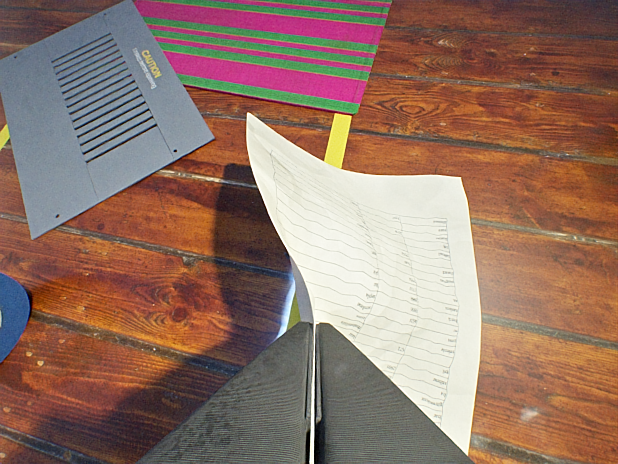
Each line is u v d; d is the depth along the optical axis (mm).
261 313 219
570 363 187
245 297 224
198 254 242
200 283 232
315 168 219
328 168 236
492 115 267
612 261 208
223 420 53
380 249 189
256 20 349
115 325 226
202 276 235
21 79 348
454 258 219
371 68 305
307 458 58
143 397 204
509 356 192
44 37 386
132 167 281
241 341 212
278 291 224
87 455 194
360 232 183
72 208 270
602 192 229
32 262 255
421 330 186
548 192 233
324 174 222
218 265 237
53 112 321
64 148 299
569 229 220
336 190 214
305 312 125
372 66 306
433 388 188
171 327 221
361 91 289
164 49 345
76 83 335
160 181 275
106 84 329
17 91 340
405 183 248
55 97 330
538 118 261
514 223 226
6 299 213
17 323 225
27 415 207
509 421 179
